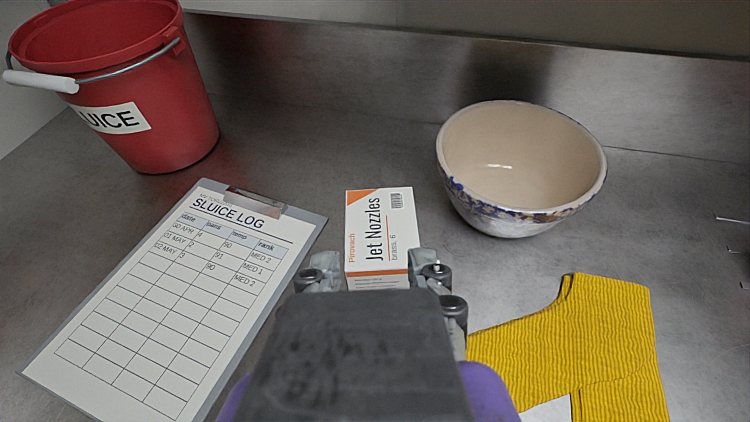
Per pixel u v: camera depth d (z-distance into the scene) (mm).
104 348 426
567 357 397
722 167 571
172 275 482
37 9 668
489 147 558
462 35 533
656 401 370
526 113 519
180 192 579
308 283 150
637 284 439
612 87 532
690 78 496
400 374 52
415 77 600
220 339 427
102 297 466
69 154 645
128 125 515
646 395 373
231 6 601
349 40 579
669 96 521
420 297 72
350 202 434
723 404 372
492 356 402
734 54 474
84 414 388
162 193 579
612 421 360
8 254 518
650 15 465
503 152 561
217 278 477
